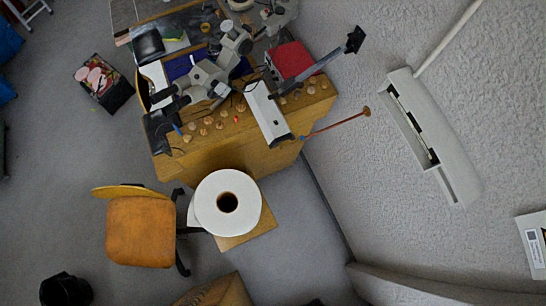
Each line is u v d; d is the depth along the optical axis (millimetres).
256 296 1598
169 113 702
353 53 827
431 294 715
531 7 239
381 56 700
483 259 531
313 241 1731
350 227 1509
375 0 612
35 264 1580
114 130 2002
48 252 1627
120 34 1380
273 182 1875
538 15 232
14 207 1734
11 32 2156
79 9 2571
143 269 1638
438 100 558
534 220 346
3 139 1853
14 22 2608
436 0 434
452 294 625
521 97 333
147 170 1890
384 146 874
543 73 268
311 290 1612
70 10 2578
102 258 1647
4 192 1774
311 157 1734
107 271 1616
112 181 1854
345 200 1433
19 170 1856
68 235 1689
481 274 545
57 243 1660
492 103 407
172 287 1603
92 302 1522
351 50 803
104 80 1854
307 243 1727
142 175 1876
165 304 1558
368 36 714
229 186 830
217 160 1078
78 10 2565
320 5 876
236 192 824
